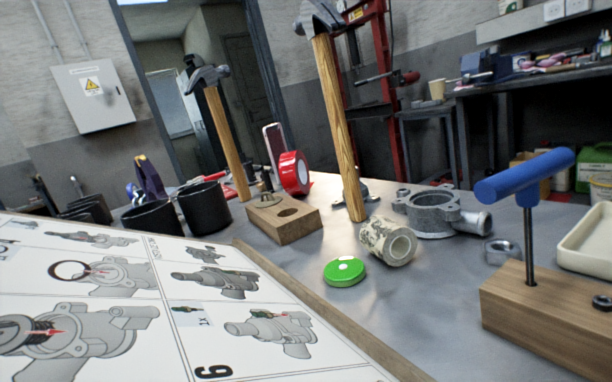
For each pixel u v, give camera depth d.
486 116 2.154
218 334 0.204
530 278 0.221
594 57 1.227
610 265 0.250
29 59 1.839
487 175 2.126
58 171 1.981
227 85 4.214
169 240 0.414
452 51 2.183
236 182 0.743
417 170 2.835
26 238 0.281
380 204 0.531
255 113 4.486
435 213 0.372
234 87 4.270
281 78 2.750
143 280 0.258
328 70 0.415
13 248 0.251
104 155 2.105
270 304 0.283
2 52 1.773
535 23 1.608
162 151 2.298
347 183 0.468
